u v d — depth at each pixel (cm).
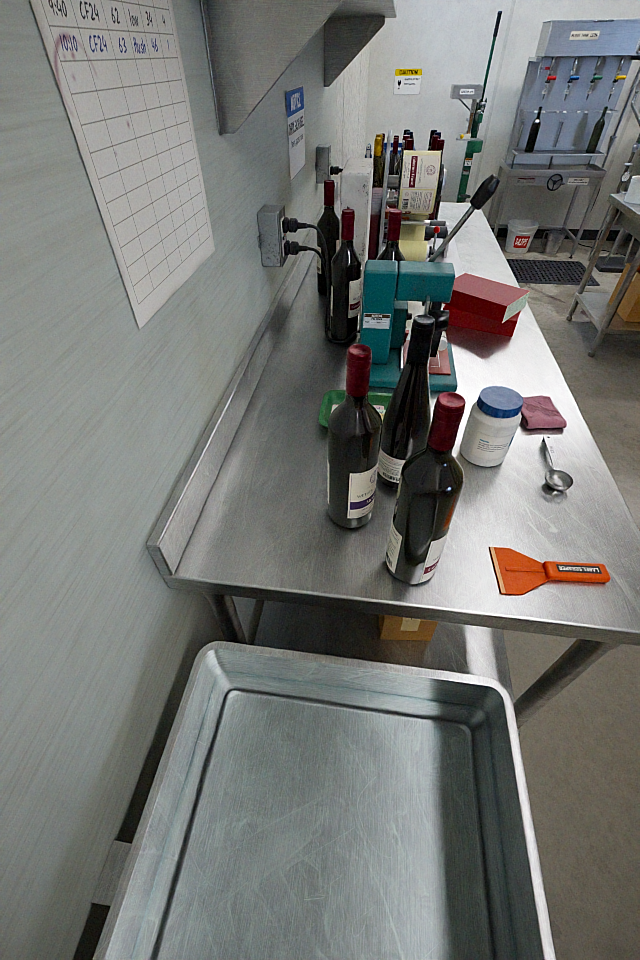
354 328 110.5
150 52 49.1
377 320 92.7
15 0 31.8
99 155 42.1
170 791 52.6
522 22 348.6
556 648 144.2
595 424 229.7
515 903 47.1
